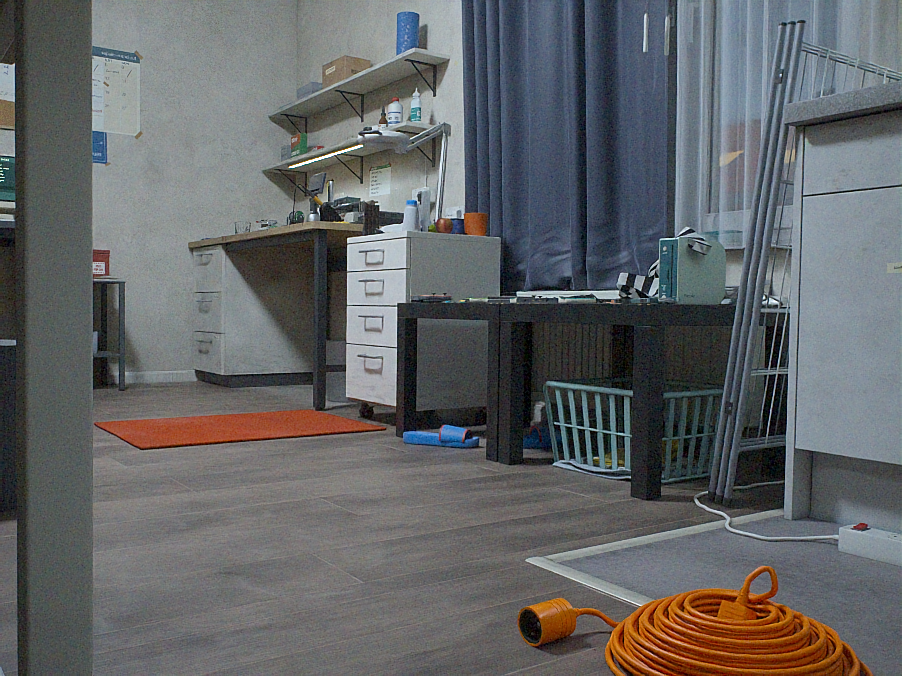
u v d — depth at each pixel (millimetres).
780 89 1768
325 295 3514
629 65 2812
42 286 528
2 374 1742
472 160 3486
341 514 1777
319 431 2879
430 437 2675
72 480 543
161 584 1317
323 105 4699
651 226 2768
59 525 539
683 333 2552
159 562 1429
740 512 1846
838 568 1450
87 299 544
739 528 1709
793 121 1724
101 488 1993
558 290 3083
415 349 2827
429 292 3008
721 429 1898
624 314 1995
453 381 3083
